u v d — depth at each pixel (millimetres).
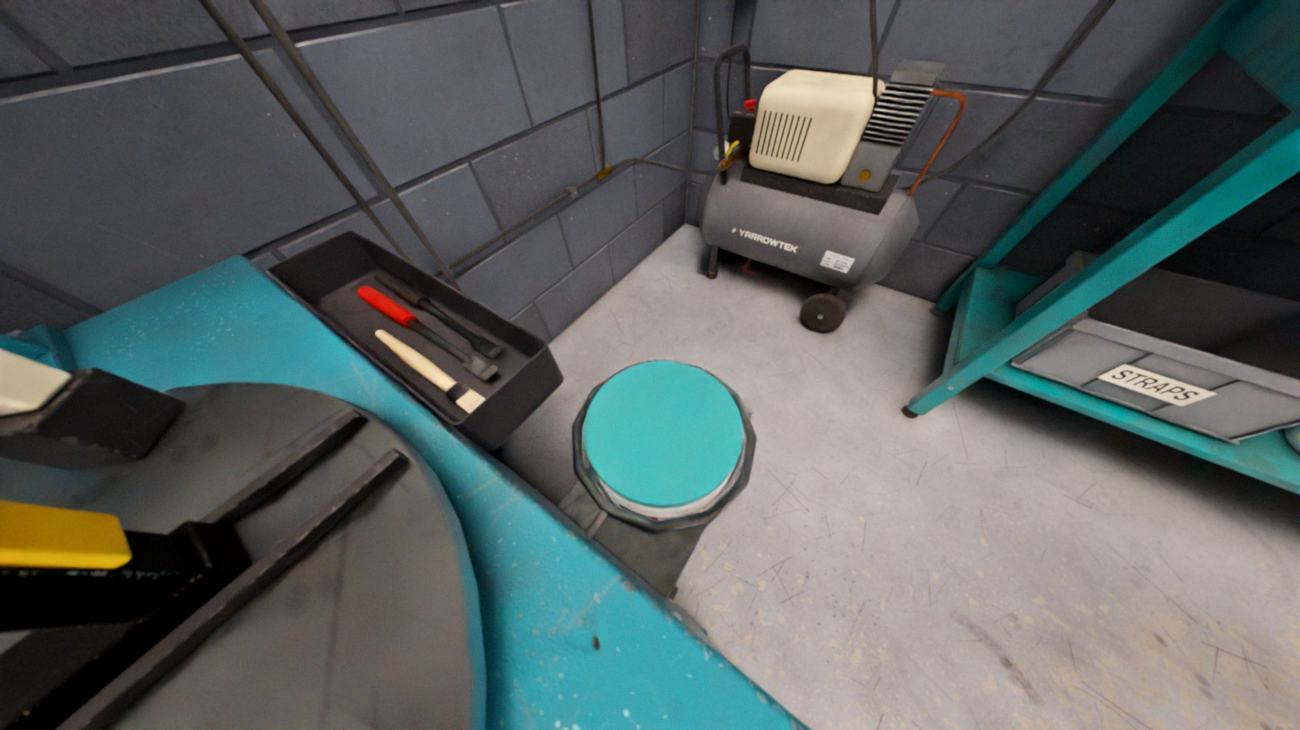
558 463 906
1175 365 621
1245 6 552
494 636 180
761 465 881
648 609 184
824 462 879
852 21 855
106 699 128
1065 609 678
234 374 298
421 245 675
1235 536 743
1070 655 636
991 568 725
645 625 180
